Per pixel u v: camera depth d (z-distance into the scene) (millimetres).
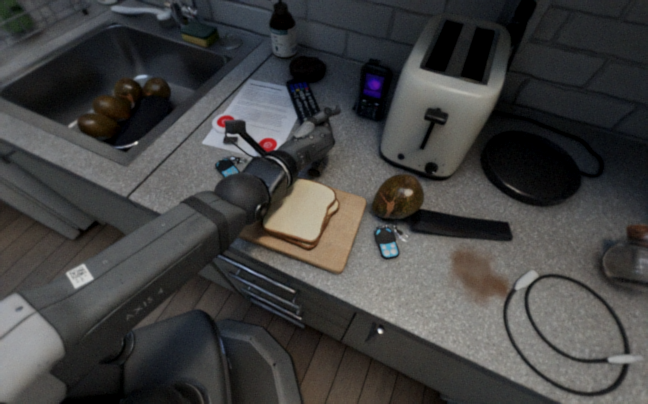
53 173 851
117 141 794
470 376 637
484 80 432
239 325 1064
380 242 477
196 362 616
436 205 536
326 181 561
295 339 1228
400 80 467
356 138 626
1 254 1411
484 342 410
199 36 783
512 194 539
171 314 1274
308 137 470
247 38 836
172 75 942
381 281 456
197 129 633
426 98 442
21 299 224
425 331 417
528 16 477
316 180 562
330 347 1214
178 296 1317
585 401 374
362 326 714
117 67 922
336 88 720
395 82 738
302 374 1159
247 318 1270
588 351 406
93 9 918
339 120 657
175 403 477
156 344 634
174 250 290
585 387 383
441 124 431
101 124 772
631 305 442
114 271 262
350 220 494
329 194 492
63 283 246
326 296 465
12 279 1345
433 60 600
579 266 475
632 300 446
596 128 673
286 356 1016
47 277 1353
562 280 462
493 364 396
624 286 458
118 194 541
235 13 848
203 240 315
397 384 1146
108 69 900
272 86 719
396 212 465
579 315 433
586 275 467
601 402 374
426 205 535
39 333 210
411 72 444
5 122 634
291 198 486
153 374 603
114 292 249
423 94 441
